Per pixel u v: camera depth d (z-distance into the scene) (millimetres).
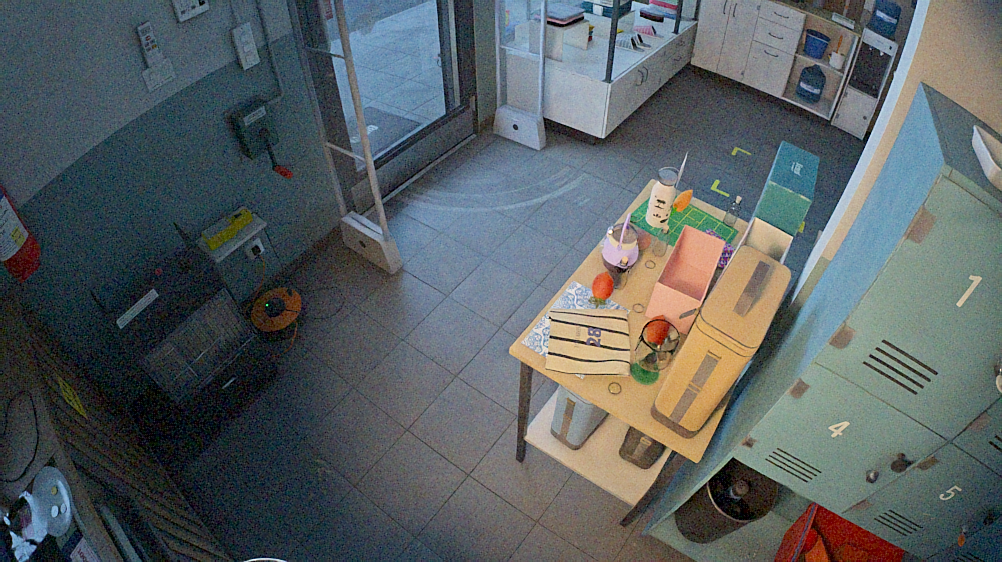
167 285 1352
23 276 1029
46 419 808
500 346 2059
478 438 1789
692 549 1406
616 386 1085
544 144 3008
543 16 2352
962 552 574
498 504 1619
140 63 1244
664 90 3587
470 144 3050
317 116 1898
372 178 1933
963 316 419
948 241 394
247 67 1587
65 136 1120
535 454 1742
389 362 2012
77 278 1360
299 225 2253
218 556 1268
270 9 1561
